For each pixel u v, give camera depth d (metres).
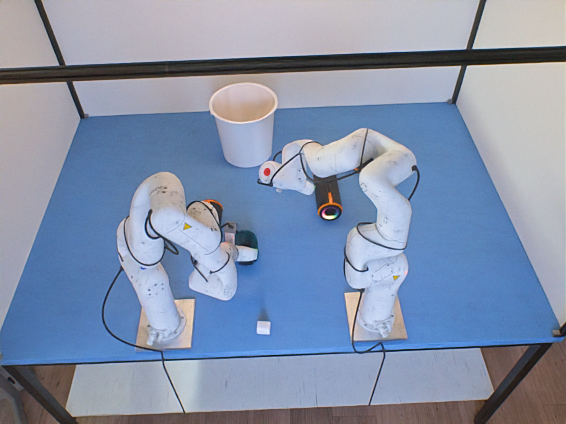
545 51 0.789
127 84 2.248
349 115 2.323
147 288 1.336
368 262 1.343
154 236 1.238
